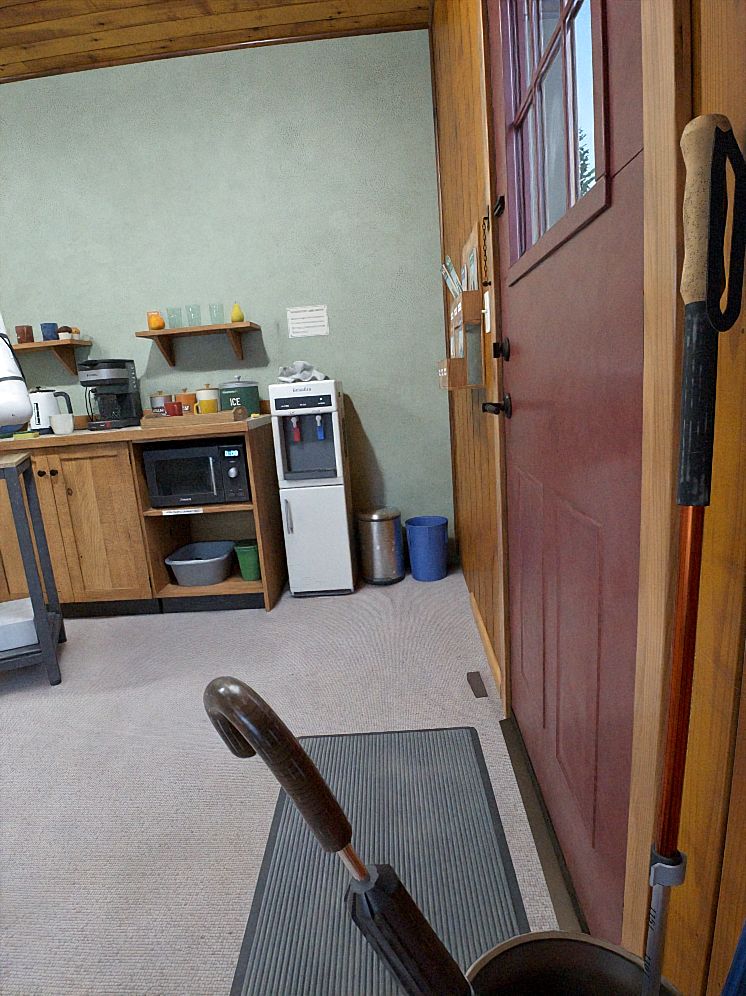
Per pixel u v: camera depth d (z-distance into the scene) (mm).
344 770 1536
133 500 2600
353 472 3118
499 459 1559
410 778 1485
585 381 848
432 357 2974
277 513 3009
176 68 2721
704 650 544
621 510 739
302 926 1082
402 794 1429
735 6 412
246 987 969
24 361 3056
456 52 1908
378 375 3003
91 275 2948
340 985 962
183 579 2777
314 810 363
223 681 388
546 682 1228
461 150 1980
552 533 1103
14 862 1285
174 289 2948
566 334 925
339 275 2904
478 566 2331
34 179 2854
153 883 1212
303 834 1319
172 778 1561
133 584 2698
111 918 1129
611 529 780
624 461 718
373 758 1578
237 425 2485
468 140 1803
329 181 2810
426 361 2979
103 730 1815
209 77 2725
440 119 2586
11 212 2893
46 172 2844
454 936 1038
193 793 1495
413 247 2862
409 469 3103
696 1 464
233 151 2795
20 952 1058
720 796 523
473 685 1903
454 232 2373
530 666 1376
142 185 2843
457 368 1805
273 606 2779
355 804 1406
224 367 3024
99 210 2877
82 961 1037
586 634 912
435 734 1665
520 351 1278
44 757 1687
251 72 2714
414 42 2660
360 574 3153
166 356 2932
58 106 2774
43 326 2831
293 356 2999
